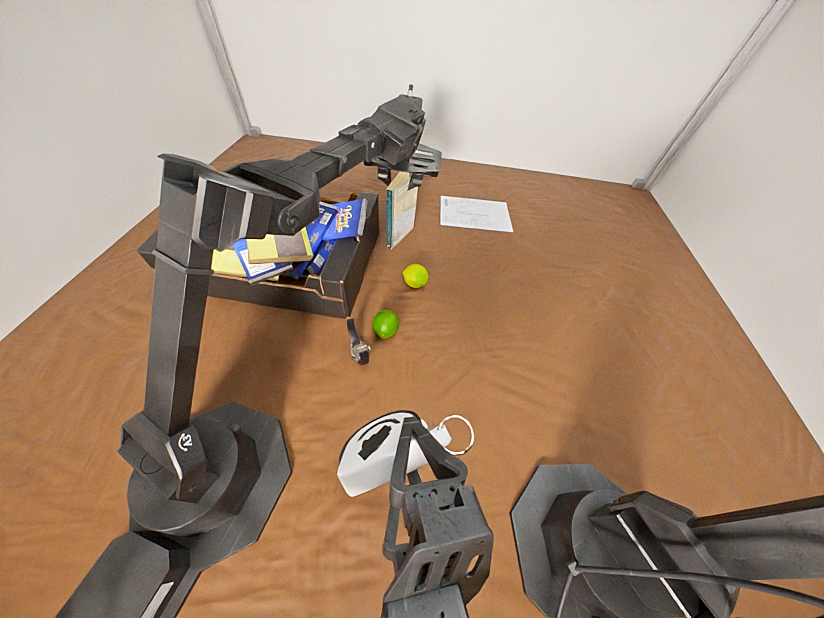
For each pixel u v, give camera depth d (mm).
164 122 774
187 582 344
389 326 548
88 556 358
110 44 621
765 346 609
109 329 555
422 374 541
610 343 611
